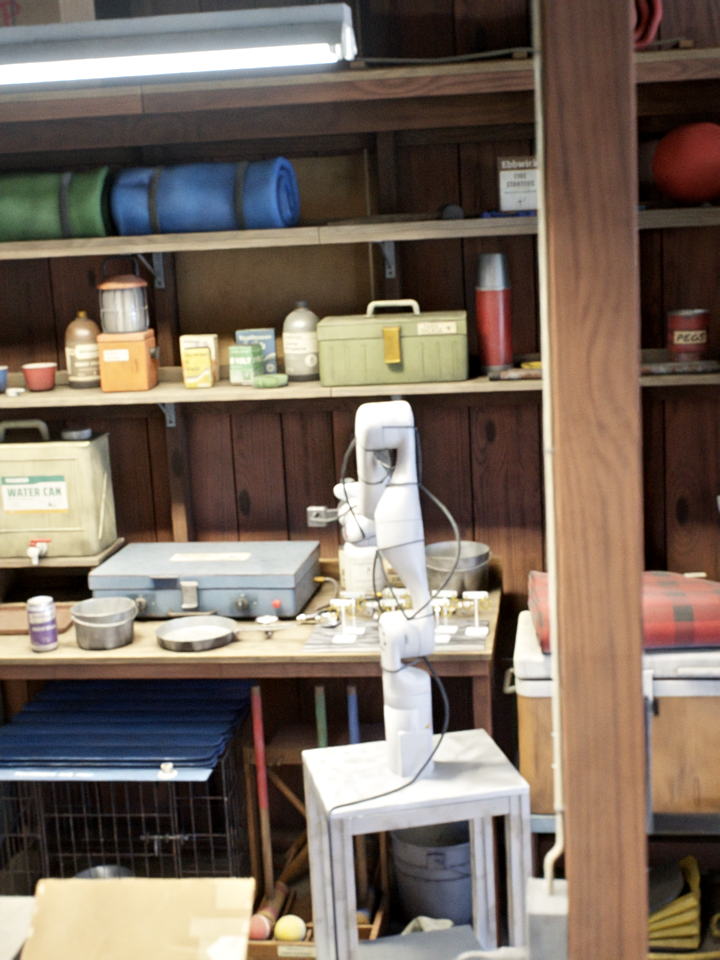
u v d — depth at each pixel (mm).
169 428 3948
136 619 3697
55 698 3972
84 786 4301
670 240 3766
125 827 4297
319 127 3692
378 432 2913
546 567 3987
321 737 3605
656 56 3061
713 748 3285
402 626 2894
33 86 3267
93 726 3736
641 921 1659
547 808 3367
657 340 3823
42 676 3458
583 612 1594
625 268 1513
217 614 3628
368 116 3671
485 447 3939
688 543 3922
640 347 3742
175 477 3974
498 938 3488
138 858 4110
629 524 1567
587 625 1596
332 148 3783
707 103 3560
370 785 2917
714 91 3553
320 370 3601
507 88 3113
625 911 1659
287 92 3174
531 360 3766
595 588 1587
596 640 1599
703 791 3309
